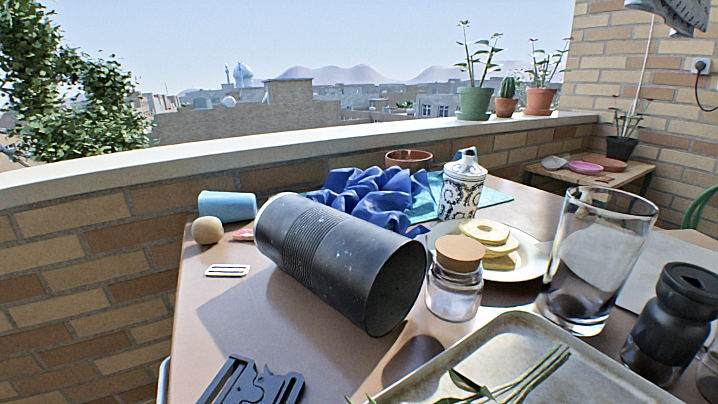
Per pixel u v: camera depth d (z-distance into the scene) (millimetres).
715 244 363
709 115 907
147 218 553
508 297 309
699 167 974
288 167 661
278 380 215
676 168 1053
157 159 529
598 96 1284
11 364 484
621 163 1066
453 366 230
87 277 526
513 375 217
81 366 570
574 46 1323
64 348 540
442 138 840
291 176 672
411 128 807
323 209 318
